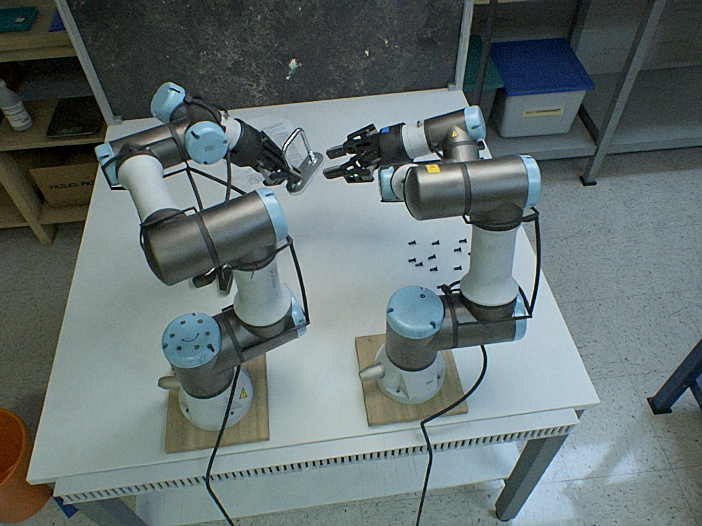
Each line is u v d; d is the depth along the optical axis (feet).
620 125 7.827
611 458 5.580
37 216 7.265
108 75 4.888
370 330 3.710
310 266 4.068
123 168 2.633
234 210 2.369
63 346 3.701
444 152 3.308
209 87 5.097
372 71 5.184
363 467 4.826
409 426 3.286
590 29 8.217
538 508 5.304
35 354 6.531
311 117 5.185
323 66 5.083
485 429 3.271
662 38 8.439
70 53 5.625
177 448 3.189
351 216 4.372
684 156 8.363
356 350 3.617
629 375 6.142
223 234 2.334
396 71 5.216
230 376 3.111
